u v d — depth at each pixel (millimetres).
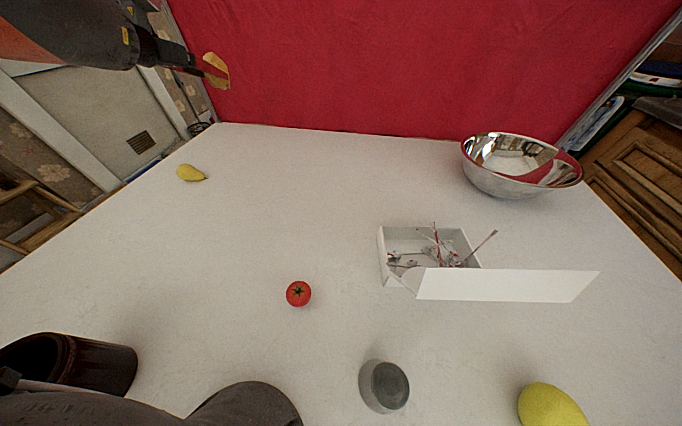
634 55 624
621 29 587
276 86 923
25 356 308
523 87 741
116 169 1762
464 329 414
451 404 340
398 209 647
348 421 328
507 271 246
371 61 775
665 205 894
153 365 384
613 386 351
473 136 719
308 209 655
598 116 1154
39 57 246
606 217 608
